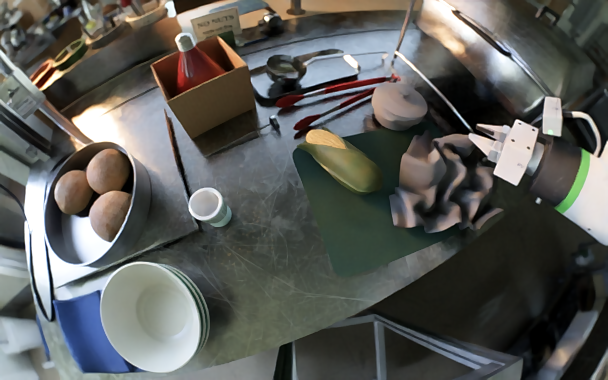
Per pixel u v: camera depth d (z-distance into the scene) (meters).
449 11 0.276
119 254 0.299
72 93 0.442
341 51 0.478
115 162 0.319
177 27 0.455
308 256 0.338
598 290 0.982
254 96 0.441
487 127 0.288
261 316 0.308
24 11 0.699
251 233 0.349
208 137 0.407
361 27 0.541
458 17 0.245
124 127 0.399
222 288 0.321
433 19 0.320
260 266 0.333
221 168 0.386
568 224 1.258
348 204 0.361
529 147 0.207
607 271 0.546
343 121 0.419
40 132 0.379
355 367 1.017
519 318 1.038
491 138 0.418
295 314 0.309
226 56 0.388
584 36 0.732
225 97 0.364
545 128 0.168
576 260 0.982
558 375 0.477
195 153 0.396
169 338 0.260
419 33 0.555
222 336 0.296
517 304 1.077
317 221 0.352
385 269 0.330
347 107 0.431
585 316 0.641
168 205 0.342
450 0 0.252
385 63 0.486
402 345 1.051
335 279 0.326
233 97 0.374
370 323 1.103
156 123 0.398
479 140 0.272
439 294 1.143
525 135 0.226
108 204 0.285
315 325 0.304
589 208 0.144
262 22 0.484
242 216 0.358
